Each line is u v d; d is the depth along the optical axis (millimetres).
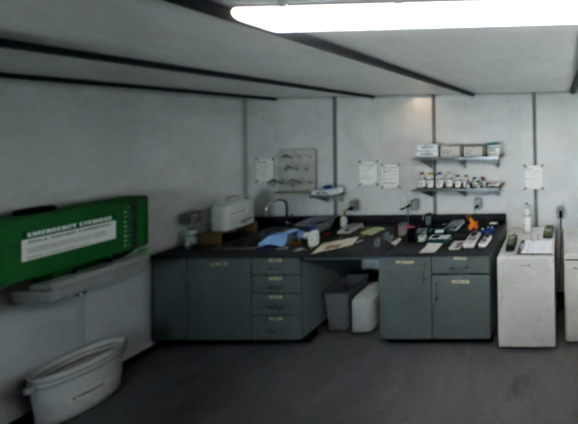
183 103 2162
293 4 547
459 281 1925
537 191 2518
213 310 1957
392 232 2300
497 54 1158
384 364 1819
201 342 2037
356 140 2558
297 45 980
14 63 1152
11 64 1167
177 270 1965
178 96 2134
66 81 1482
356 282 2367
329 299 2113
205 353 1937
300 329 1947
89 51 1003
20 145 1506
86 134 1717
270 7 543
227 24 774
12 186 1482
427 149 2356
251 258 1934
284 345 1995
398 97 2555
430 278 1929
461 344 1973
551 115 2526
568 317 1941
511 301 1903
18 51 987
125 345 1710
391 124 2554
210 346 1999
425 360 1843
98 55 1030
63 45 930
